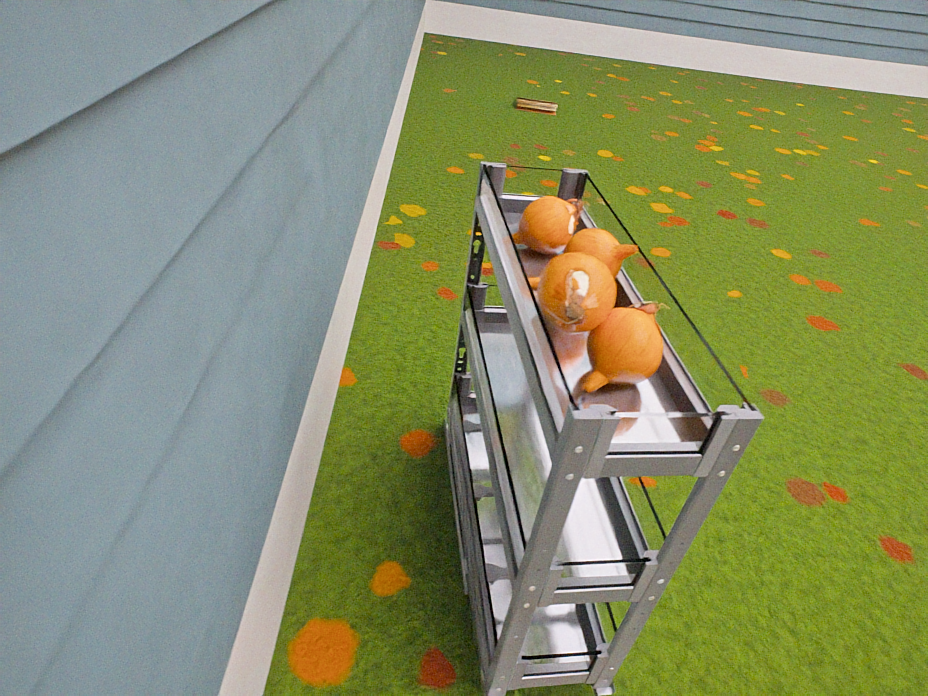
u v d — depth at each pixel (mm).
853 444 1253
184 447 427
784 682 831
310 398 890
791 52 4358
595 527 697
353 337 1330
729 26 4254
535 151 2486
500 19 4192
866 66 4430
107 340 315
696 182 2436
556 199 760
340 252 1104
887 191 2652
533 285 634
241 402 541
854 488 1150
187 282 408
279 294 655
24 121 228
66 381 267
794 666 851
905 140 3442
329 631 808
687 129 3065
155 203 344
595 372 568
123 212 311
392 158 2156
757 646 868
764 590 944
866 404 1371
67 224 267
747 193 2408
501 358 931
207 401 466
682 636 865
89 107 283
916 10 4223
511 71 3604
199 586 478
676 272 1776
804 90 4286
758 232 2100
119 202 307
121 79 292
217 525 513
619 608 888
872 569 1003
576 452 468
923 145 3394
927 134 3621
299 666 768
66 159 266
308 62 695
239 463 565
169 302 382
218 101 433
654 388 594
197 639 476
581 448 464
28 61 230
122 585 350
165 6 335
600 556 666
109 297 299
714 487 521
